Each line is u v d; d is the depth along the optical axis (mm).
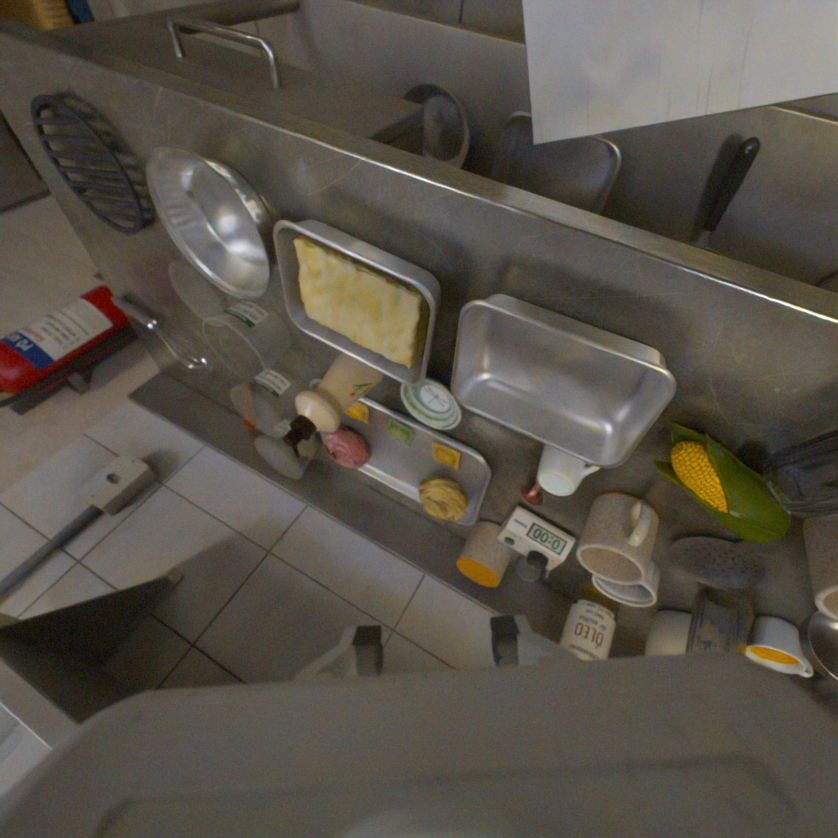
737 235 848
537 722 109
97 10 1496
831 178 729
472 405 518
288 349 723
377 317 496
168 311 846
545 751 100
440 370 571
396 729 110
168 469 971
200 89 478
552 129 439
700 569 581
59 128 614
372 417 740
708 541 538
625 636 817
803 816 81
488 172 997
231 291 610
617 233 364
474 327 458
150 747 109
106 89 517
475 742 104
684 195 845
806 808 83
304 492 940
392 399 674
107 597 696
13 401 956
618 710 111
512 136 906
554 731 106
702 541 543
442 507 772
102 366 1142
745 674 120
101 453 980
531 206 380
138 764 104
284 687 129
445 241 433
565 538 682
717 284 339
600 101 405
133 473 909
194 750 107
